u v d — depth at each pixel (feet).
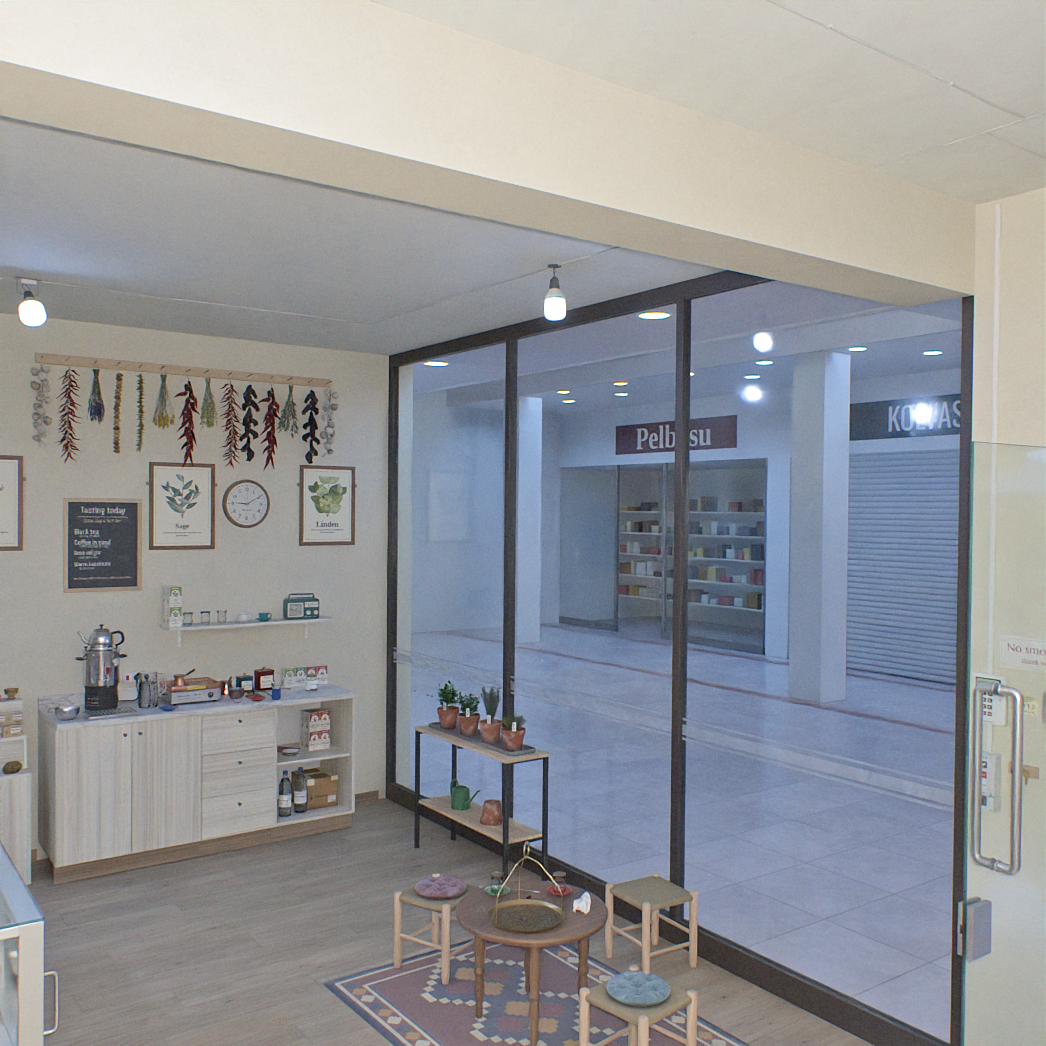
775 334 37.479
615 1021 13.500
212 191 11.527
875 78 8.365
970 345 11.890
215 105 6.541
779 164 9.751
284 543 22.300
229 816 19.923
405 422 24.022
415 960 15.272
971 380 11.880
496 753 18.200
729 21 7.417
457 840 20.862
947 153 10.088
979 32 7.550
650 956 14.733
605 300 17.286
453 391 56.077
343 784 21.838
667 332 20.316
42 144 10.079
